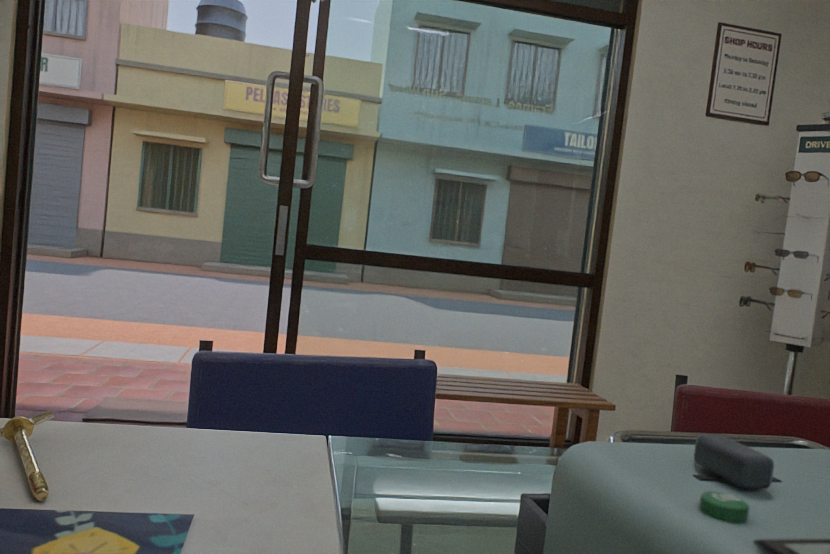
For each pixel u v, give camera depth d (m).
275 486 0.326
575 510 0.216
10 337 2.804
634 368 3.219
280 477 0.338
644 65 3.103
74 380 3.840
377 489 0.401
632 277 3.179
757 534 0.170
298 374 1.005
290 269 12.991
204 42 12.455
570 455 0.232
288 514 0.296
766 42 3.187
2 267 2.736
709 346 3.279
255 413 0.982
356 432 1.037
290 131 1.907
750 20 3.177
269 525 0.283
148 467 0.332
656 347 3.230
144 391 3.773
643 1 3.077
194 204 12.616
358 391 1.039
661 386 3.252
